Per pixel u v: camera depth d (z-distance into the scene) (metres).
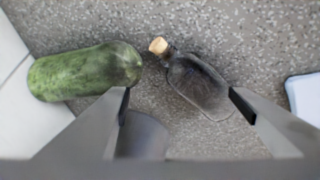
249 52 0.215
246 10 0.186
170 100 0.298
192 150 0.382
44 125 0.328
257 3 0.179
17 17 0.254
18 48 0.276
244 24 0.196
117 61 0.212
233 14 0.191
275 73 0.225
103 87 0.221
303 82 0.212
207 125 0.319
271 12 0.181
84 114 0.090
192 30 0.213
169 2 0.198
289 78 0.221
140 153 0.300
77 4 0.222
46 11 0.237
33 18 0.249
